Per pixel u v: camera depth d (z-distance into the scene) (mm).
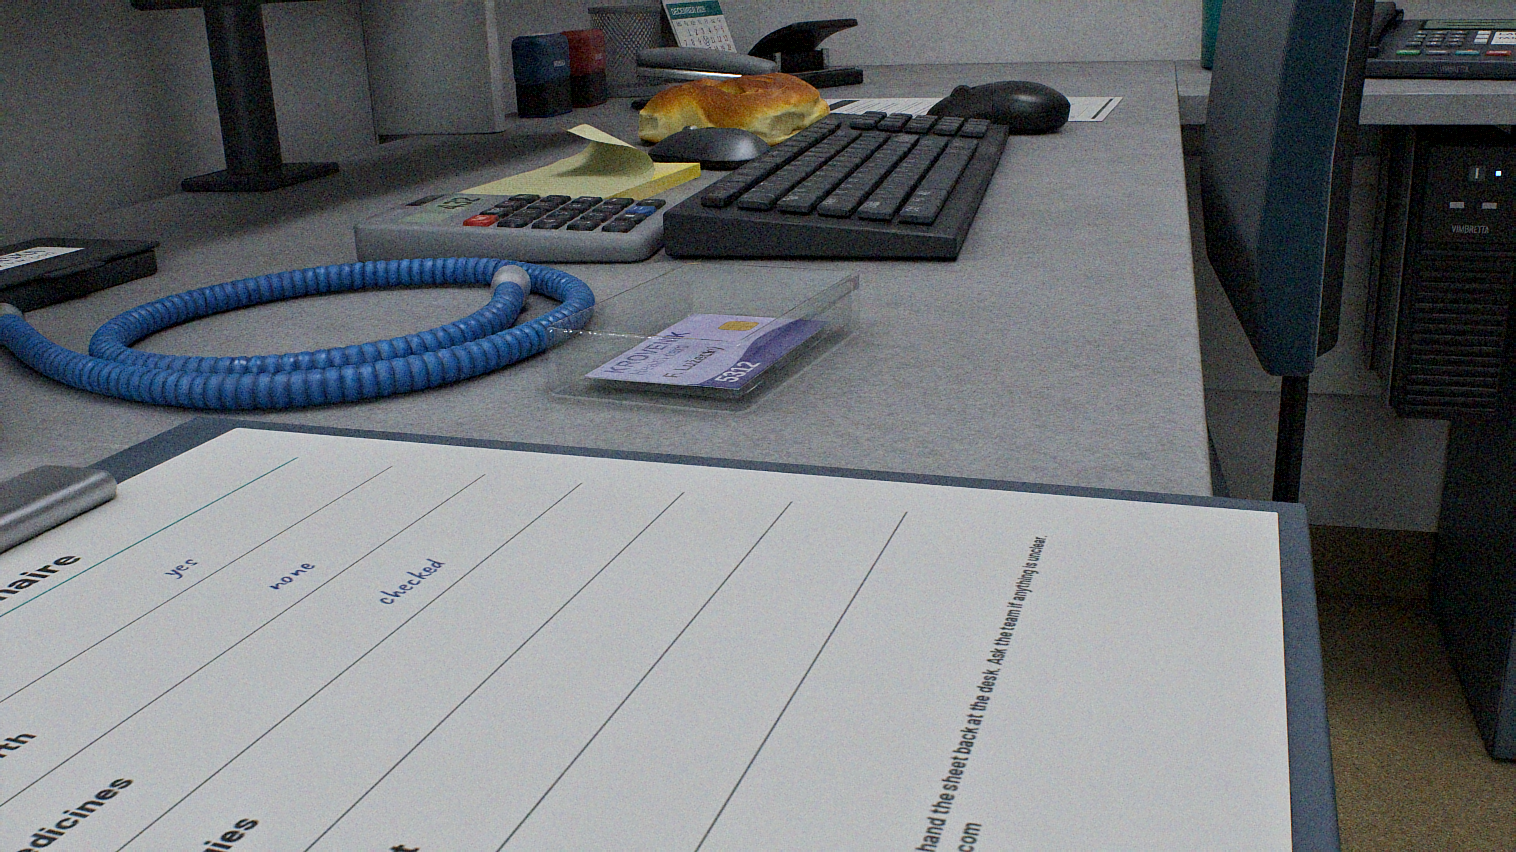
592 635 267
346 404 436
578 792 215
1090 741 224
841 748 225
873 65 1873
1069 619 266
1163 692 238
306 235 743
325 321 547
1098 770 215
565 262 640
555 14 1590
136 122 943
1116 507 319
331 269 592
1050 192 782
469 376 455
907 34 1863
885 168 746
